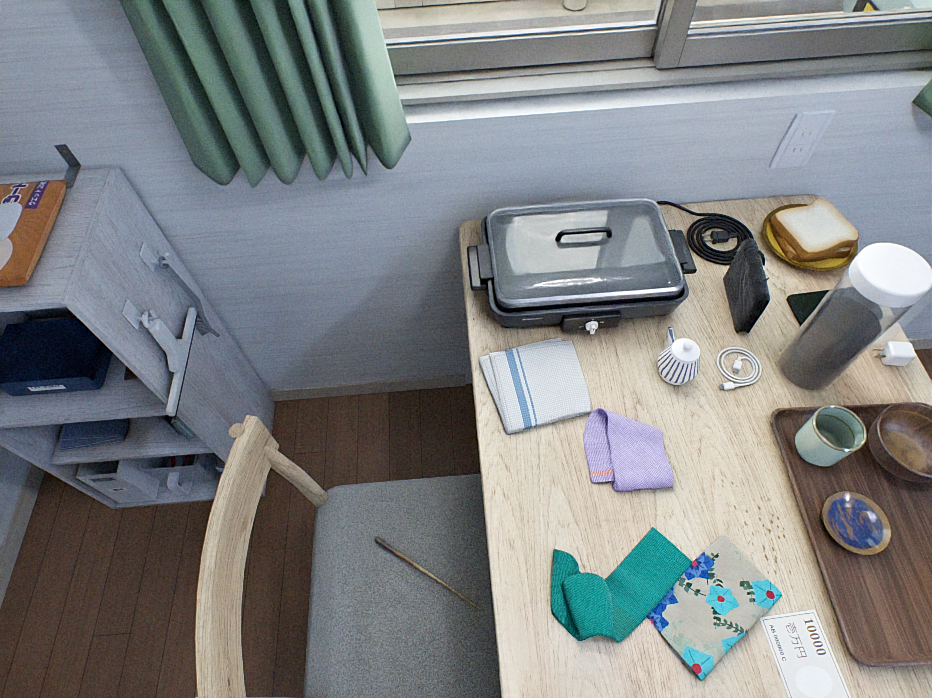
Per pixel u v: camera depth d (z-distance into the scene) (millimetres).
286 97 860
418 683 973
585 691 741
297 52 834
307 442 1694
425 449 1671
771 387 963
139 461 1534
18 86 894
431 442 1682
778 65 1008
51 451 1364
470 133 1026
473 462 1646
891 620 769
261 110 861
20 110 927
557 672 753
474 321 1052
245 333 1478
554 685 746
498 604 799
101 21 824
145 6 728
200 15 772
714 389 964
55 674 1393
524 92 1002
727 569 812
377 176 1091
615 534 844
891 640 757
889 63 1008
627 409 949
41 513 1605
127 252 1022
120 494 1546
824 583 800
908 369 973
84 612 1465
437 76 1021
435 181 1111
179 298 1202
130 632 1437
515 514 864
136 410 1193
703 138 1073
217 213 1137
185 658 1403
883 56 1013
